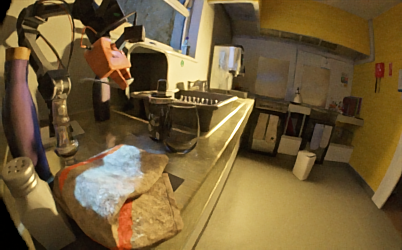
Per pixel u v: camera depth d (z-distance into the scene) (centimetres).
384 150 91.4
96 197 7.9
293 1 156.2
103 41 18.0
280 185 141.3
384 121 100.7
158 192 16.8
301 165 152.1
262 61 242.7
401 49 60.2
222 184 119.8
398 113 74.9
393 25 62.6
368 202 82.0
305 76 222.9
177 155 28.6
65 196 6.7
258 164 186.9
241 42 248.1
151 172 18.3
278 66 235.5
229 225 87.7
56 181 7.9
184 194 18.1
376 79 117.7
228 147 40.8
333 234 62.8
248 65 252.4
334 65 200.1
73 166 10.2
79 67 36.6
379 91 114.7
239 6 168.2
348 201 96.2
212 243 69.8
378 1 64.0
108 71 19.6
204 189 23.4
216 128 49.4
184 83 126.4
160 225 11.1
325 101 217.4
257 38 237.4
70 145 13.4
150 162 20.6
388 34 78.1
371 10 88.9
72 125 26.1
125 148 21.7
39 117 21.3
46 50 19.7
